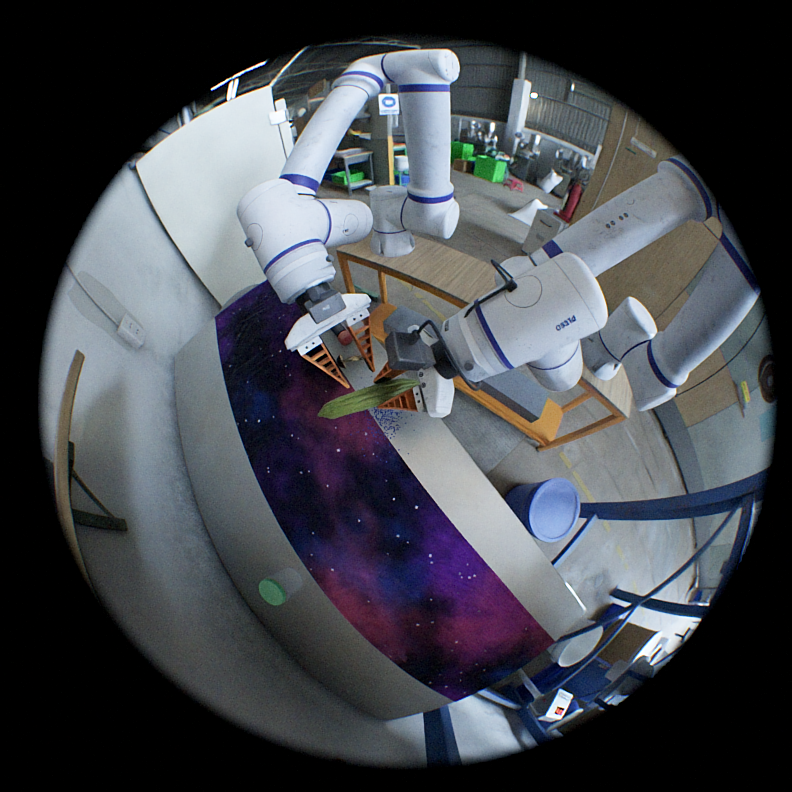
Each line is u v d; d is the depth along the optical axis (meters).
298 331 0.293
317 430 0.475
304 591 0.342
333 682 0.226
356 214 0.312
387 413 0.490
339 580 0.358
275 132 0.452
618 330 0.478
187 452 0.443
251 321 0.598
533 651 0.256
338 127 0.212
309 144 0.218
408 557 0.381
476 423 1.342
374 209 0.650
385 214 0.655
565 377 0.294
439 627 0.315
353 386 0.513
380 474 0.443
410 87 0.140
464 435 1.315
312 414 0.488
